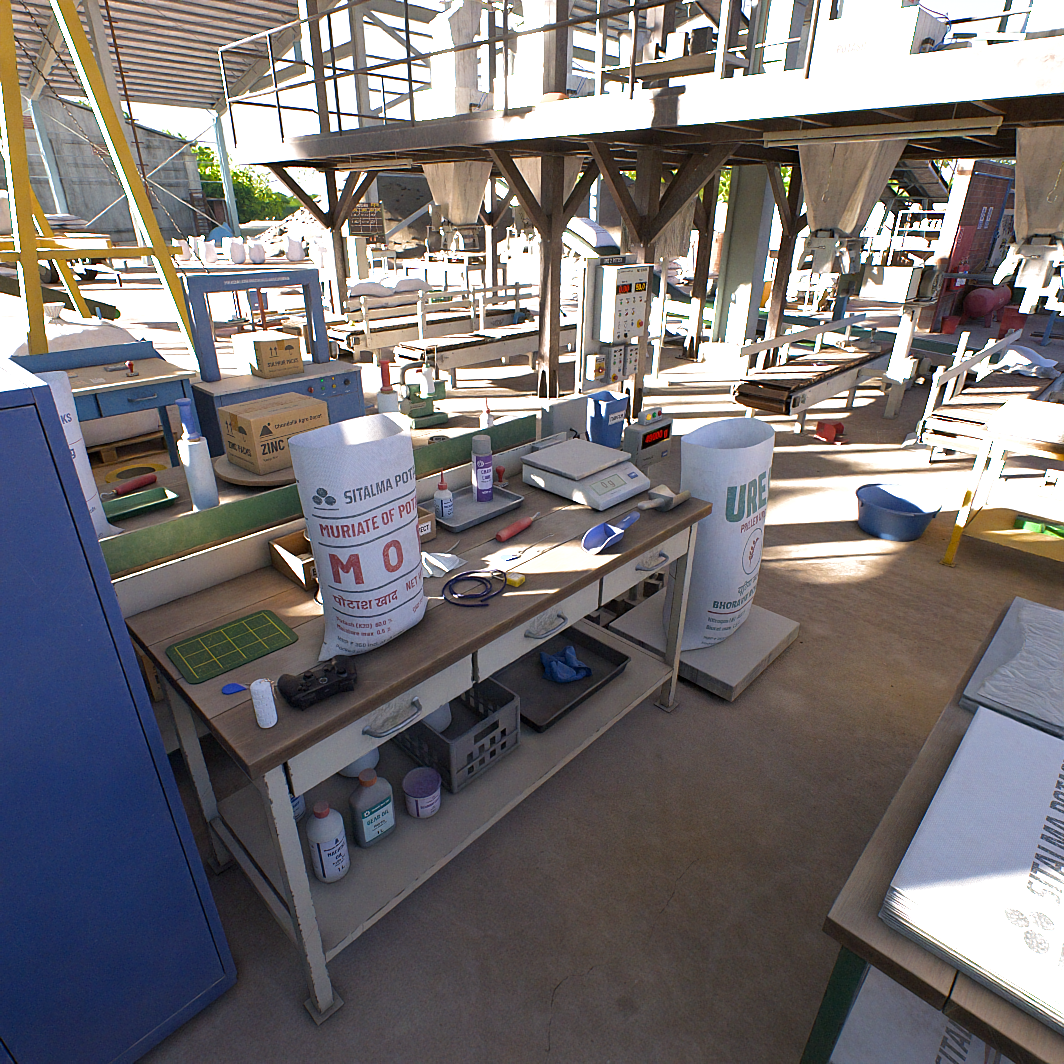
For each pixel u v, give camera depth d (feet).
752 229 24.874
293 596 5.379
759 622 9.424
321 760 4.276
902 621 10.102
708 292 31.261
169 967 4.763
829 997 3.663
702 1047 4.942
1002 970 2.964
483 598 5.366
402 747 6.711
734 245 25.540
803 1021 5.103
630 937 5.692
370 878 5.471
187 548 6.097
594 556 6.023
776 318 24.788
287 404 7.643
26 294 11.674
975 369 22.255
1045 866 3.330
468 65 24.967
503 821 6.770
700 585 8.406
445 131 16.597
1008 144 18.145
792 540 12.569
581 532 6.470
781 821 6.782
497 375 24.914
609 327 15.330
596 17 12.956
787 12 21.846
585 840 6.570
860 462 16.488
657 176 16.985
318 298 13.834
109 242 14.893
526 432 9.006
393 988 5.309
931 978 3.090
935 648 9.480
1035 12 13.126
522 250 25.185
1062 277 14.664
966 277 23.805
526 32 14.143
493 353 23.862
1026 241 14.751
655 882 6.161
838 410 20.778
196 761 5.707
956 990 3.042
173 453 13.621
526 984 5.342
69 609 3.533
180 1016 4.982
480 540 6.304
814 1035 3.840
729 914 5.882
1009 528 11.579
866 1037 4.134
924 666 9.104
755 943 5.649
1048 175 13.965
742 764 7.480
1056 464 16.432
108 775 3.980
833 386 19.231
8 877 3.738
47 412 3.186
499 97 22.867
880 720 8.134
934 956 3.182
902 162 55.689
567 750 6.780
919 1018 4.242
